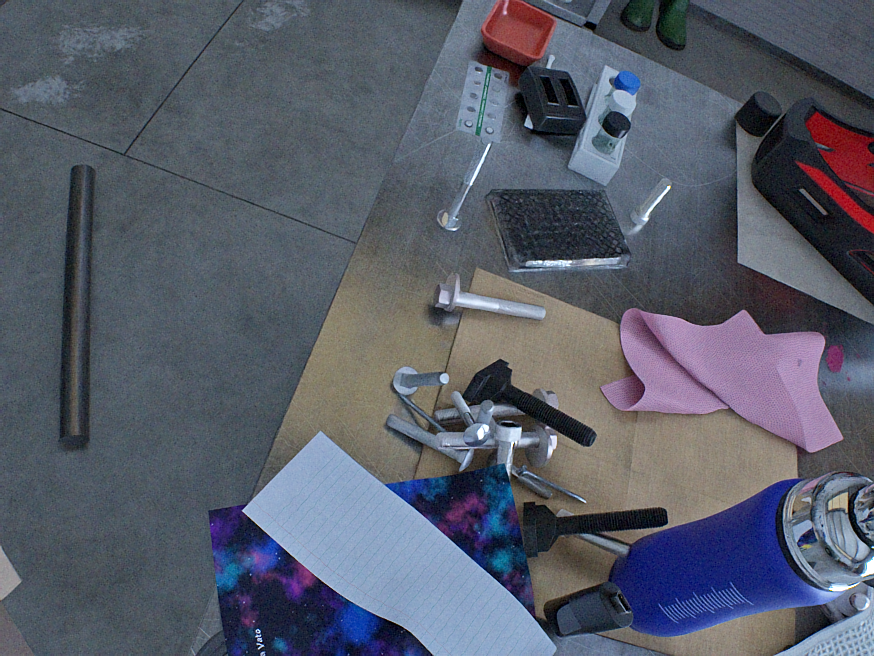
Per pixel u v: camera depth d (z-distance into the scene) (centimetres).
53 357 124.1
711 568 37.9
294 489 46.2
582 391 56.1
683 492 54.1
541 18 77.6
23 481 112.3
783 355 60.9
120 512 114.8
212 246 144.9
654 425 56.4
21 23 160.0
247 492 122.8
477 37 75.5
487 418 45.8
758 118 79.3
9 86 150.0
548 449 49.3
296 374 136.4
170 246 142.1
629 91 68.6
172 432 124.1
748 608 37.0
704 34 244.2
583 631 42.4
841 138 76.5
